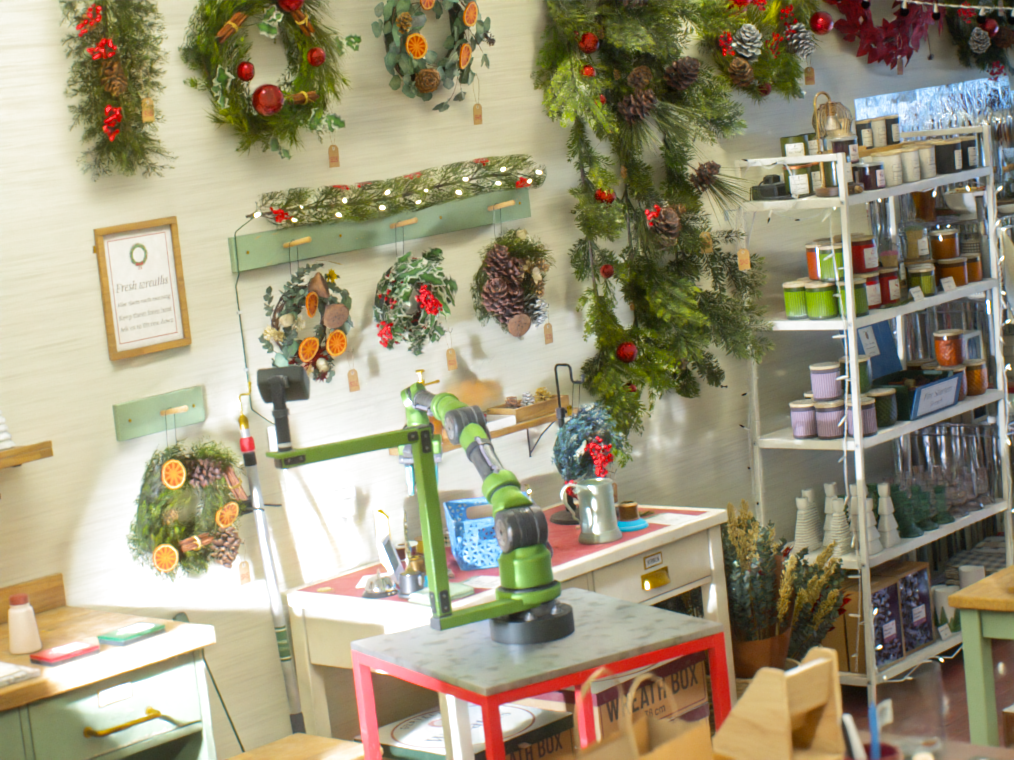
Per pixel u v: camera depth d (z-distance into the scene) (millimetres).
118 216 5051
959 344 6736
